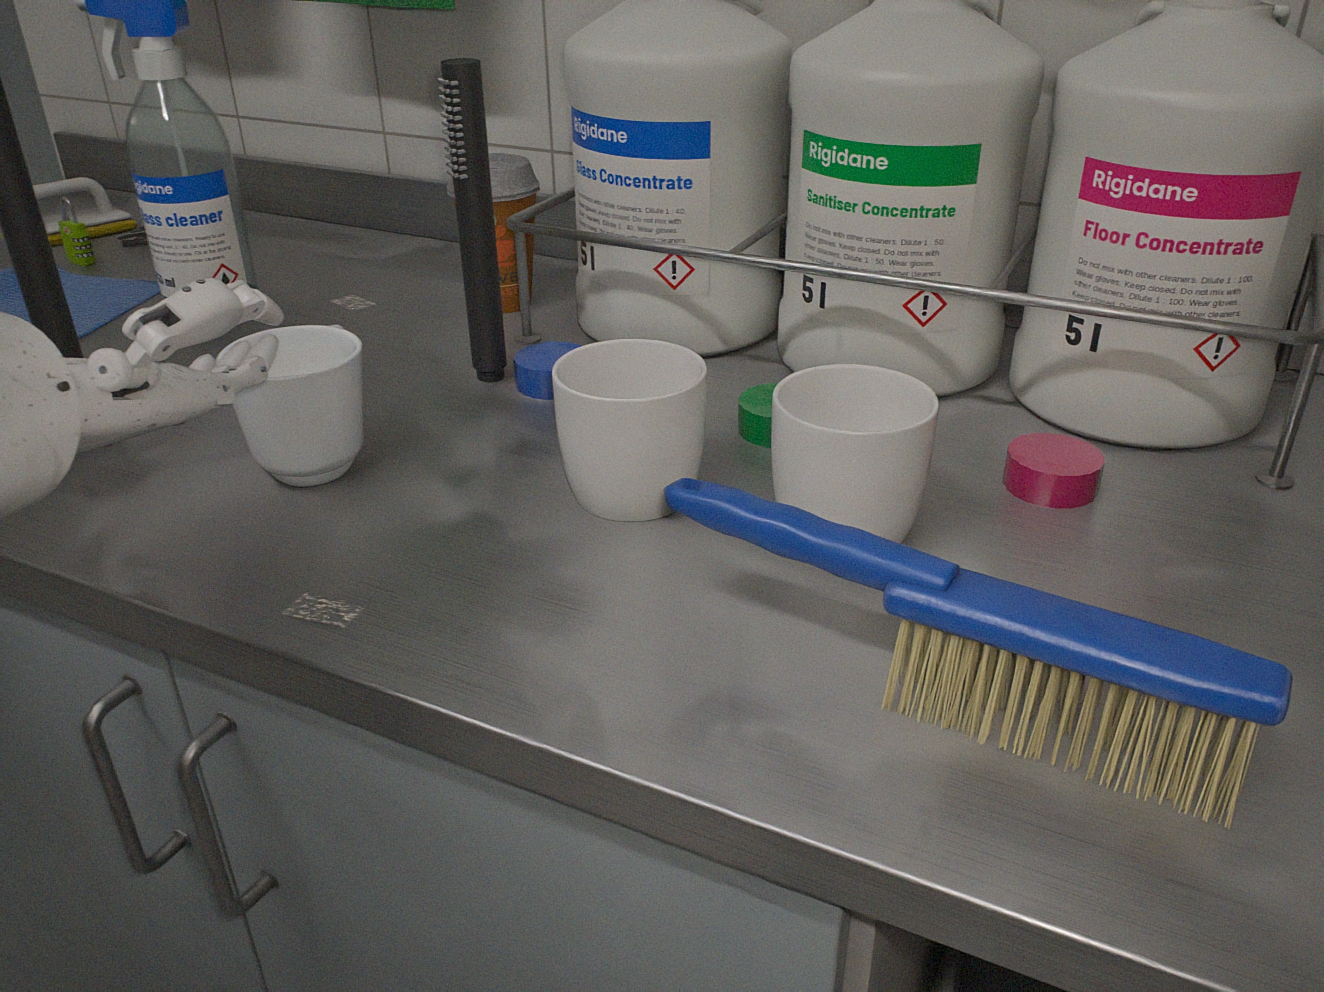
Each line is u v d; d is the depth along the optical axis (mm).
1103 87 646
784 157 944
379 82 1095
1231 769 440
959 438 741
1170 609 571
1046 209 723
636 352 679
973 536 634
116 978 886
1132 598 580
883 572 490
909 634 509
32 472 410
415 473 704
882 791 461
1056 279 717
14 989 1017
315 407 649
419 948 641
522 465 713
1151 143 634
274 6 1109
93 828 770
